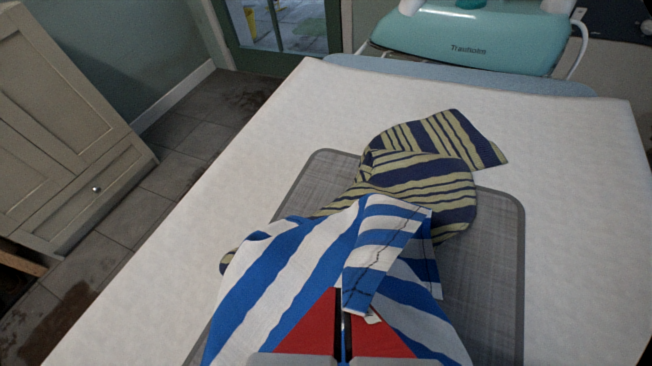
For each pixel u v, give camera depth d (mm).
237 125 1752
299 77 392
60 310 1119
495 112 313
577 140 272
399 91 359
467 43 378
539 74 359
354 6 1433
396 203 181
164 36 1799
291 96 368
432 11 389
